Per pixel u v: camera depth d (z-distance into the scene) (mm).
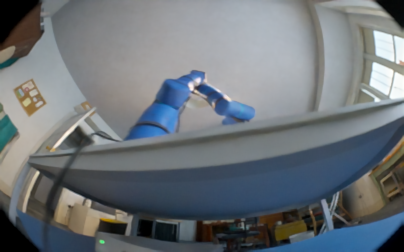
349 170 381
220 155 160
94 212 1015
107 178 201
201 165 153
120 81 1845
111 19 1021
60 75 1357
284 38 1359
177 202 495
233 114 625
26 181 409
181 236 2504
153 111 413
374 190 717
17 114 603
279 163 152
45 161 248
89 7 676
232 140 177
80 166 193
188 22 1248
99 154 214
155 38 1395
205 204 518
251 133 179
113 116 2369
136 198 498
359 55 1054
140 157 185
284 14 1046
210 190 352
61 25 719
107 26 1101
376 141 228
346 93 1782
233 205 562
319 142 135
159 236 1653
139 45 1446
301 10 914
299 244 453
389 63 515
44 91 1081
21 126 676
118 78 1802
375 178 803
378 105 133
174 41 1455
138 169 165
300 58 1567
